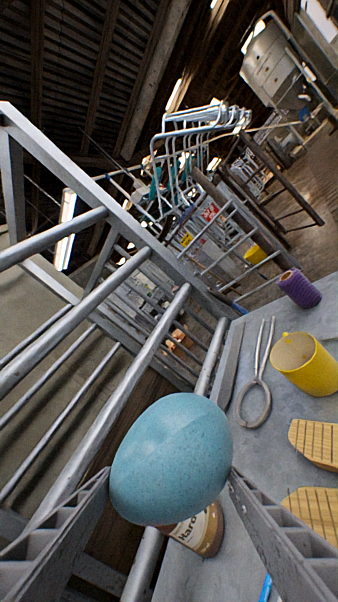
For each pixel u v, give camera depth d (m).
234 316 0.844
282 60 7.419
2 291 1.294
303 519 0.235
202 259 3.052
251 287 2.725
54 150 0.699
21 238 1.145
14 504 0.934
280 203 4.637
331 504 0.225
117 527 0.992
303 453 0.279
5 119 0.665
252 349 0.563
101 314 1.438
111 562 0.927
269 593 0.229
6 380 0.372
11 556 0.057
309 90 8.645
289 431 0.314
